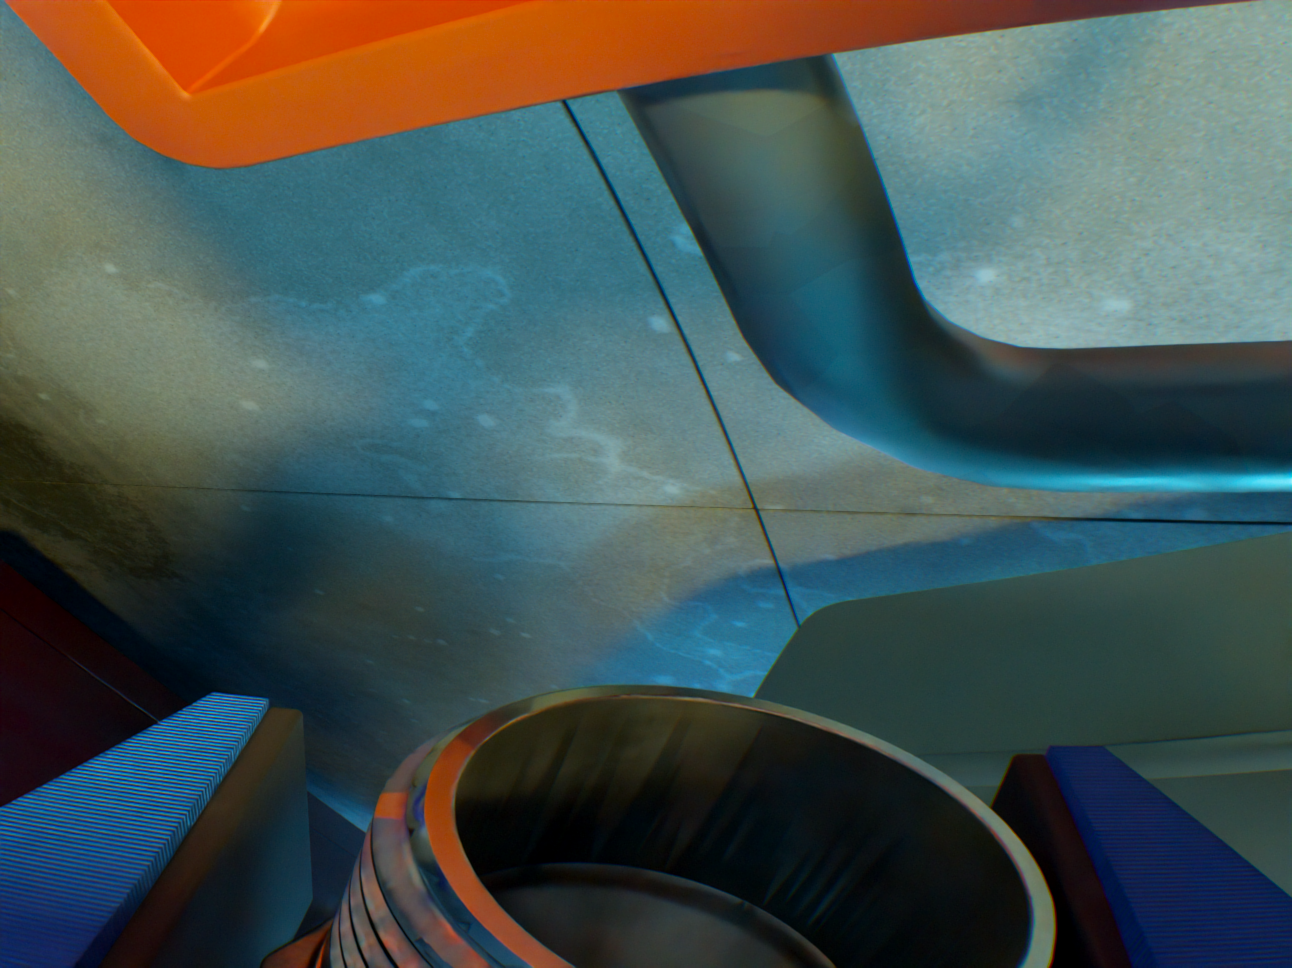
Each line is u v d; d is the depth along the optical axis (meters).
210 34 0.119
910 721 0.776
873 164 0.101
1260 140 0.650
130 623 2.917
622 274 1.138
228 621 2.580
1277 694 0.534
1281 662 0.550
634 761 0.059
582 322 1.230
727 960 0.058
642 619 1.755
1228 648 0.596
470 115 0.102
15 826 0.052
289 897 0.065
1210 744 0.542
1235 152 0.672
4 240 1.586
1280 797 0.478
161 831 0.051
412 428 1.566
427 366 1.427
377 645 2.327
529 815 0.060
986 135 0.792
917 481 1.190
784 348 0.118
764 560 1.465
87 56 0.116
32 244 1.565
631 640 1.833
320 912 2.603
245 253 1.384
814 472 1.264
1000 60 0.727
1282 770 0.490
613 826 0.061
